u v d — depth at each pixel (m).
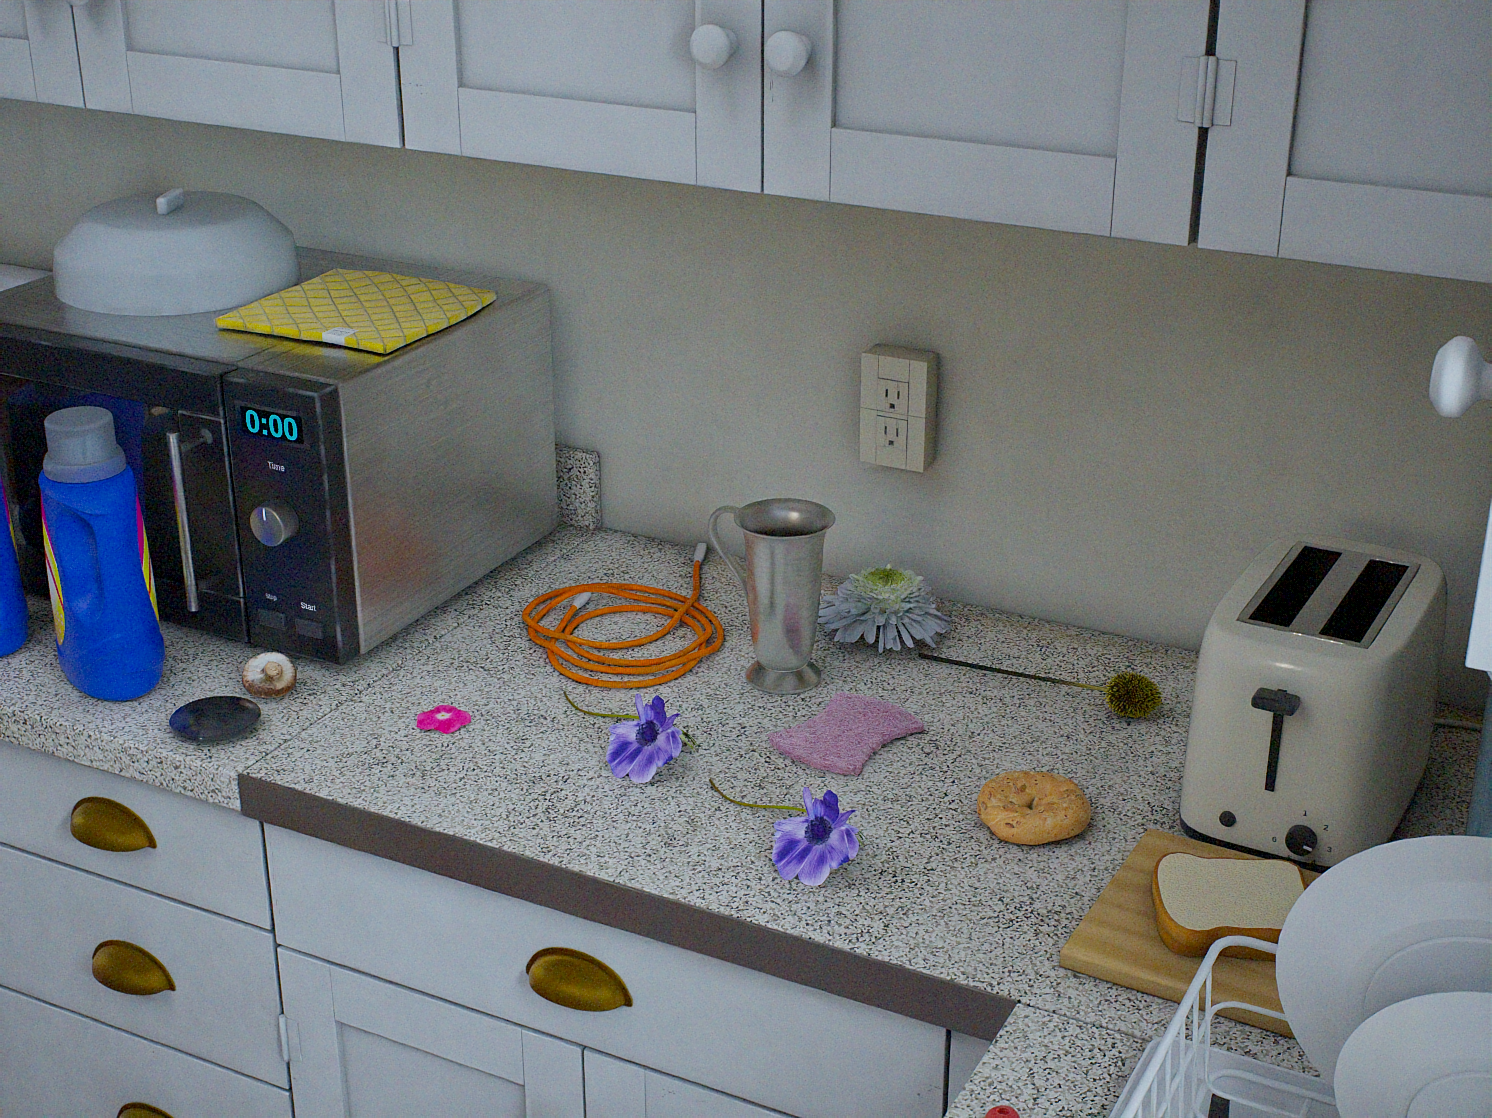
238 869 1.864
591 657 1.978
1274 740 1.597
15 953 2.070
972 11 1.548
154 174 2.404
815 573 1.883
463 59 1.773
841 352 2.067
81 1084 2.100
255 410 1.867
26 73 2.003
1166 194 1.522
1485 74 1.398
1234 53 1.462
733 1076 1.670
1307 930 1.239
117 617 1.864
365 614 1.953
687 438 2.192
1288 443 1.886
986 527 2.063
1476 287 1.759
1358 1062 1.189
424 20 1.767
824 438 2.113
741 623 2.058
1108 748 1.825
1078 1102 1.380
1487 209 1.422
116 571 1.850
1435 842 1.169
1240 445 1.908
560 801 1.740
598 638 2.027
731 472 2.181
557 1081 1.769
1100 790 1.757
